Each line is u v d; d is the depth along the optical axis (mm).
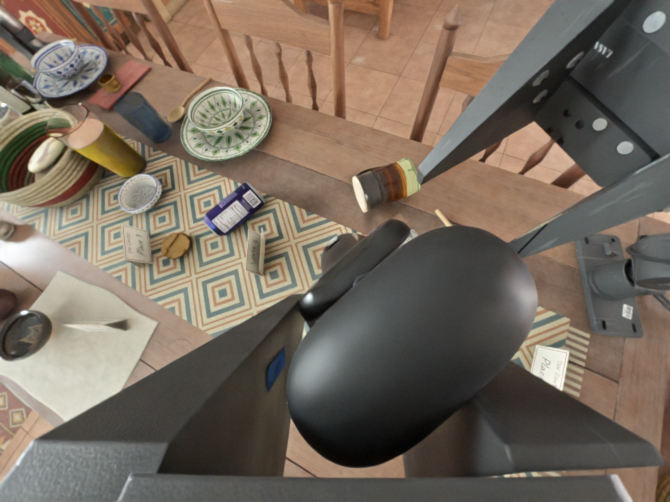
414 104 1540
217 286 469
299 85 1676
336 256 132
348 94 1612
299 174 542
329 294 95
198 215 525
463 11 1807
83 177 536
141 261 476
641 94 89
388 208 498
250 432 53
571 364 383
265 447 63
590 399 366
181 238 493
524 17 1736
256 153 571
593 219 85
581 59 97
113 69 721
